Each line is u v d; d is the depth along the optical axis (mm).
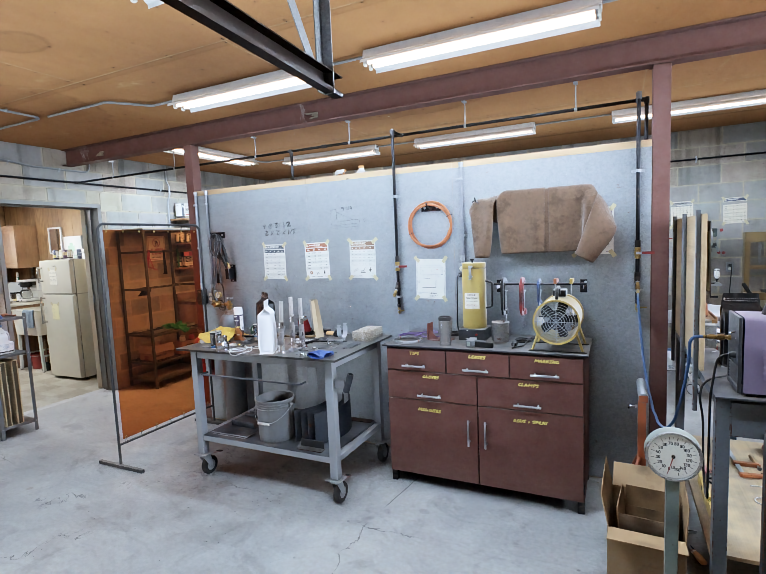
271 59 1067
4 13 2167
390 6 2257
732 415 1865
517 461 2789
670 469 1816
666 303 2807
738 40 2569
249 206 4020
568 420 2643
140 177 5819
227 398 4053
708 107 4105
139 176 5804
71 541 2639
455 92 3237
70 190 5073
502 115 4367
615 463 2574
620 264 2883
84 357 6026
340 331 3194
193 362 3246
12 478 3428
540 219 2902
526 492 2786
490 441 2845
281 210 3886
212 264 4263
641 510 2373
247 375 4229
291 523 2719
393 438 3122
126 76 3001
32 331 6529
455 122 4551
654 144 2747
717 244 5371
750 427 1844
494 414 2817
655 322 2841
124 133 4417
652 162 2762
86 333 6047
